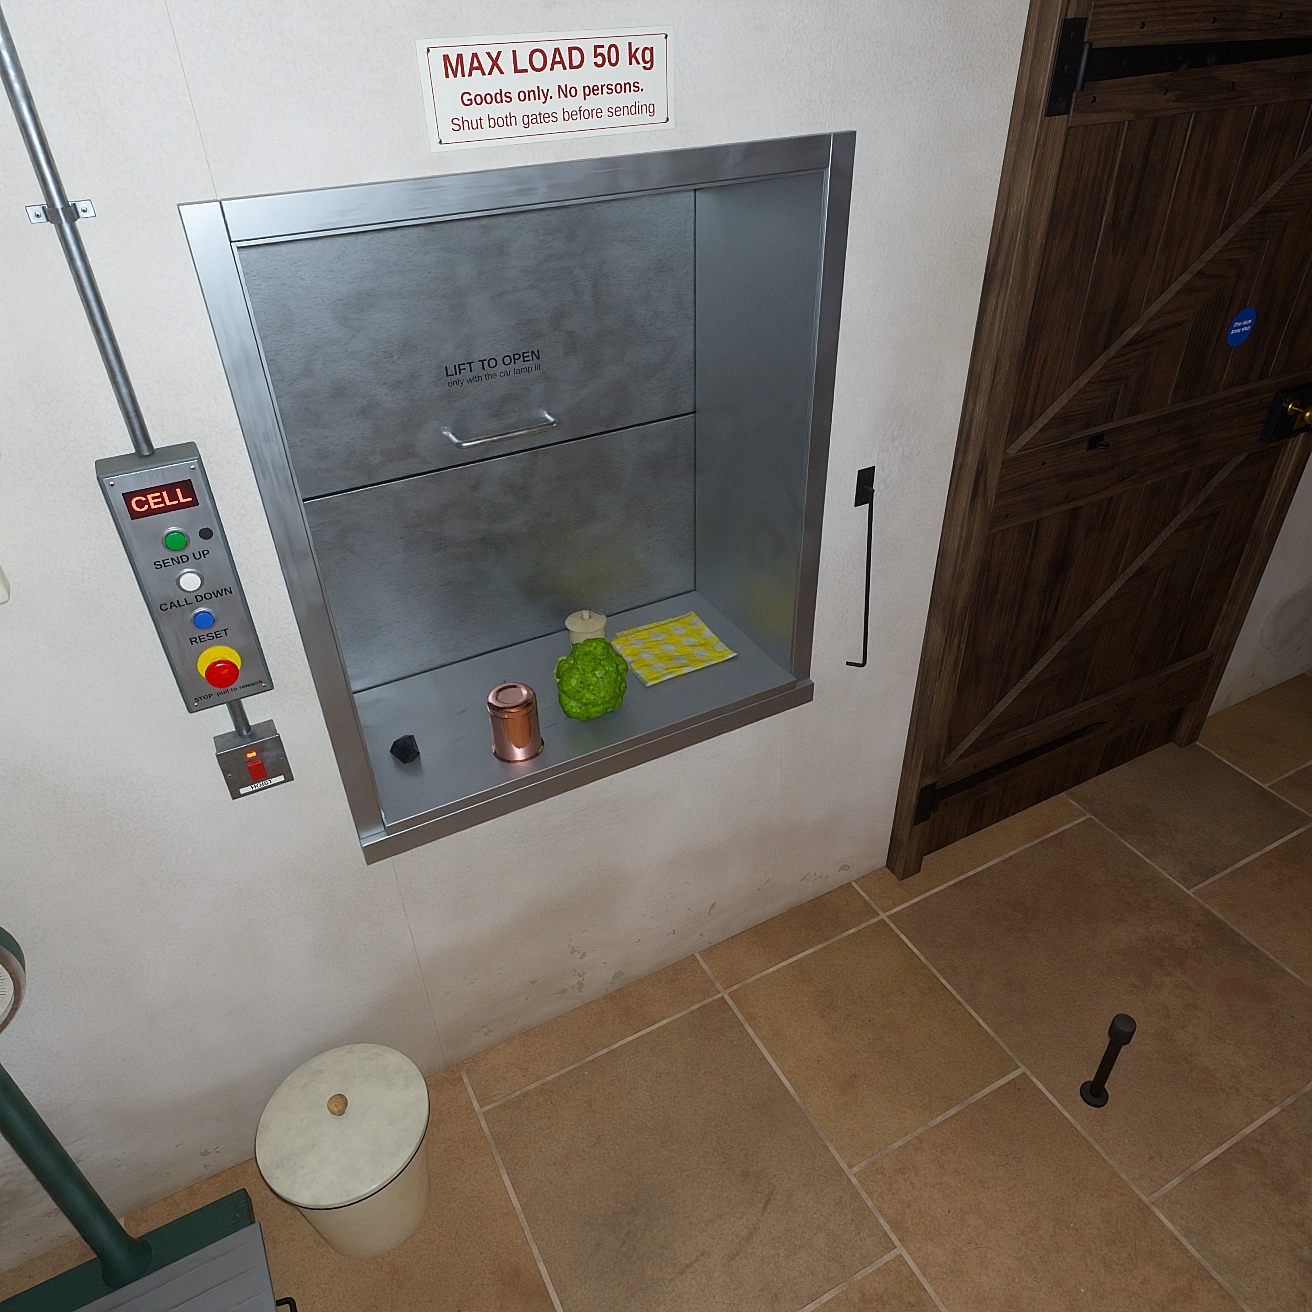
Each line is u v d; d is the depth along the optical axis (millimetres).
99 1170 1692
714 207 1623
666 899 2067
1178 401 1972
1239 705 2908
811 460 1611
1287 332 2027
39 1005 1460
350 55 1034
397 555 1748
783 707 1878
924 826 2300
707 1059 2010
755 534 1823
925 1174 1810
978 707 2202
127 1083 1620
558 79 1138
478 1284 1676
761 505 1772
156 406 1119
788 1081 1969
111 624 1221
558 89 1144
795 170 1330
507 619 1934
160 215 1027
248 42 987
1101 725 2462
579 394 1755
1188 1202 1757
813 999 2121
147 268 1046
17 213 970
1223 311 1893
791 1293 1653
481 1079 1985
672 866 2018
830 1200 1775
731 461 1822
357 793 1520
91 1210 1530
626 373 1779
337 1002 1757
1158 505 2129
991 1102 1920
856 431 1644
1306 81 1646
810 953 2220
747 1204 1773
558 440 1783
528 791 1671
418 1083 1678
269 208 1059
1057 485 1888
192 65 976
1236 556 2403
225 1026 1659
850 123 1348
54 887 1371
